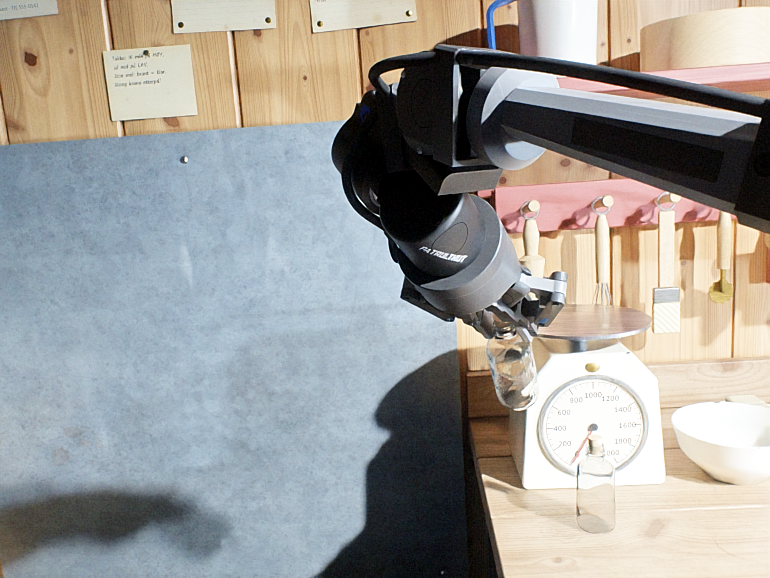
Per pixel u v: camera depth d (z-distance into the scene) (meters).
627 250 1.045
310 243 1.031
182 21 1.008
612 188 1.007
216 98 1.028
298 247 1.033
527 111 0.329
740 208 0.247
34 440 1.108
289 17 1.003
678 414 0.878
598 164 0.304
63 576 1.150
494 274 0.462
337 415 1.078
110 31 1.027
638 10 0.981
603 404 0.807
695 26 0.810
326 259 1.034
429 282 0.465
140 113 1.034
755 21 0.796
